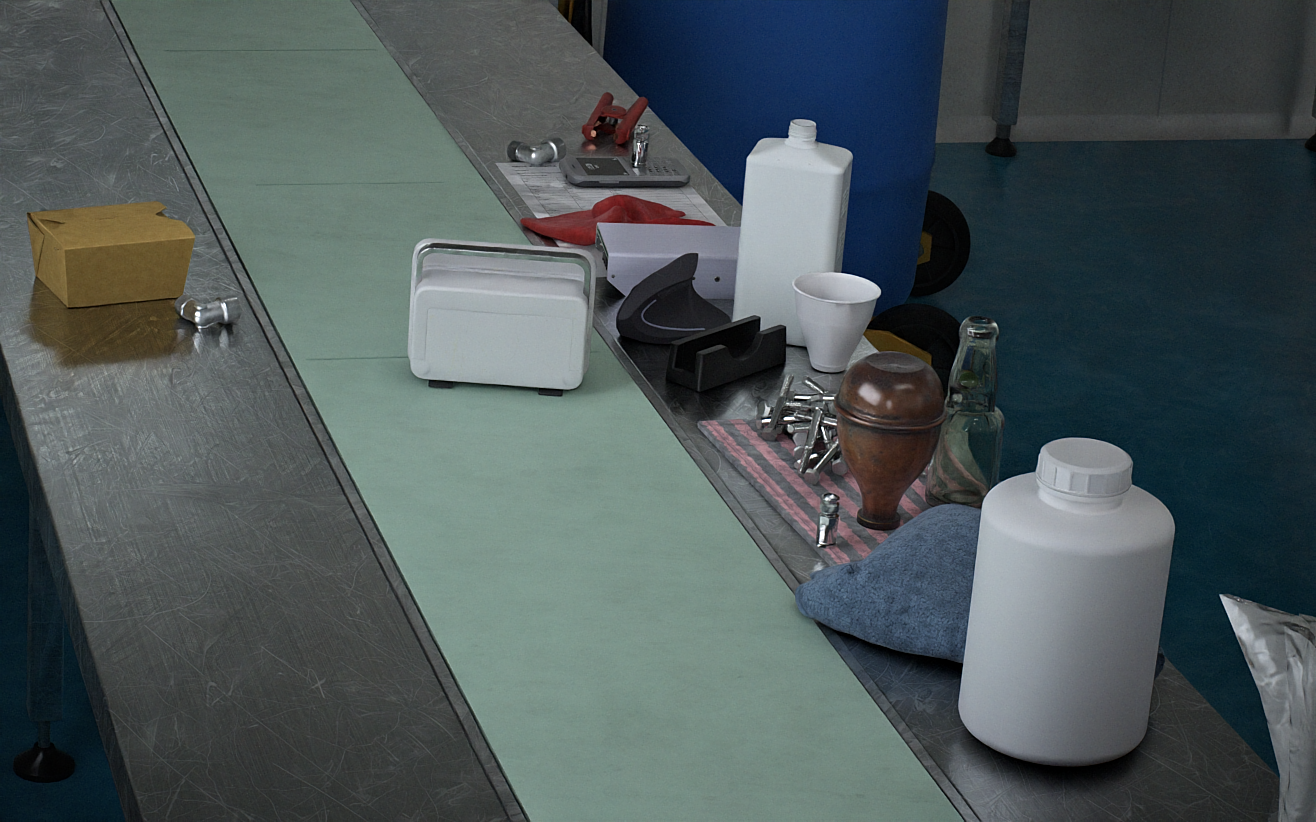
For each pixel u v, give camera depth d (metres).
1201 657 4.502
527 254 3.069
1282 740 1.511
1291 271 6.057
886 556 2.673
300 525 2.797
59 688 3.923
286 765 2.401
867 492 2.858
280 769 2.394
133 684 2.500
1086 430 5.254
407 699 2.514
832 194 3.234
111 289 3.241
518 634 2.630
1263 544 4.878
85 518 2.775
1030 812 2.417
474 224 3.548
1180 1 6.736
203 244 3.430
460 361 3.098
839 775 2.447
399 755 2.429
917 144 5.294
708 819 2.370
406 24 4.262
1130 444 5.212
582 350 3.092
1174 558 4.809
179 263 3.264
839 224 3.256
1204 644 4.542
